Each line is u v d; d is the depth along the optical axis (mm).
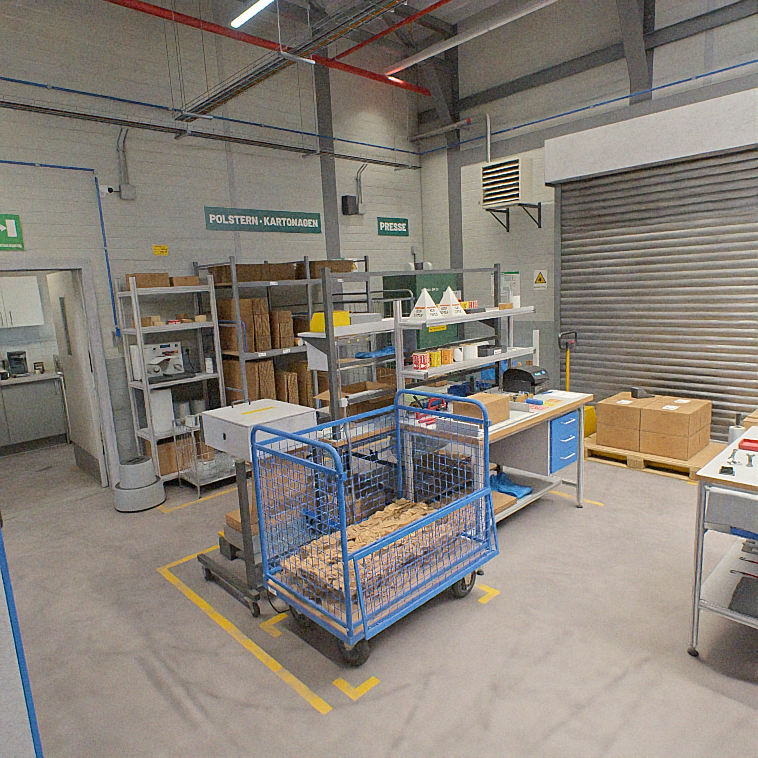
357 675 2559
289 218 6261
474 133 6955
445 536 2976
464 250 7356
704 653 2583
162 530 4242
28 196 4505
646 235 5572
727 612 2436
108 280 4990
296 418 3112
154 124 5142
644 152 5257
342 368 3501
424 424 3509
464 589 3141
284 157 6147
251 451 2788
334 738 2210
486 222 7036
